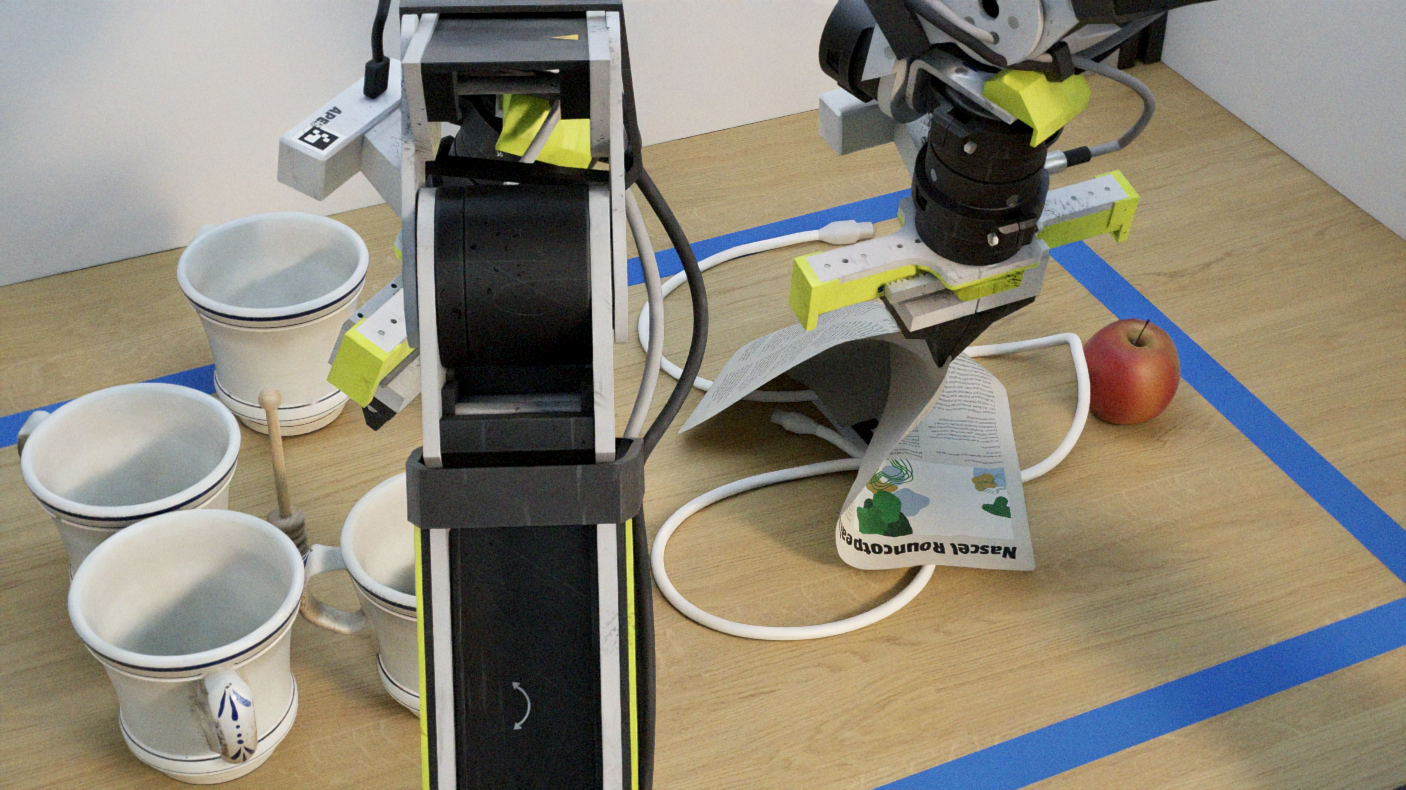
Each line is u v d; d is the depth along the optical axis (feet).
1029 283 3.539
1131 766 3.444
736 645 3.662
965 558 3.808
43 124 4.369
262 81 4.530
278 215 4.135
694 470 4.055
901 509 3.914
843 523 3.807
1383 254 4.717
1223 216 4.839
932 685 3.589
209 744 3.288
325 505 3.954
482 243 2.076
